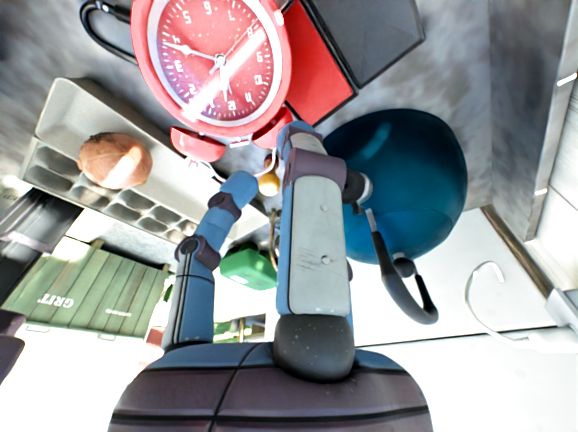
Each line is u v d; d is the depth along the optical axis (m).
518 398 0.326
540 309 0.357
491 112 0.272
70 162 0.316
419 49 0.223
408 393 0.055
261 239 0.505
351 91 0.241
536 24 0.161
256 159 0.328
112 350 2.232
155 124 0.284
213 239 0.118
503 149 0.285
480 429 0.332
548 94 0.178
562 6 0.138
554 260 0.329
